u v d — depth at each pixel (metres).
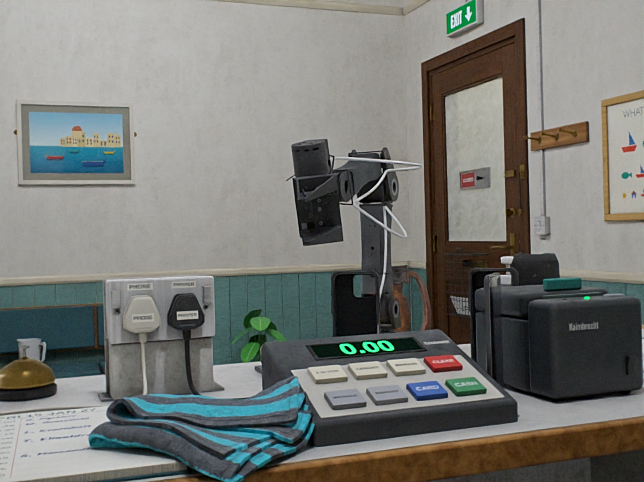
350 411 0.859
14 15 4.383
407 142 5.225
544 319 1.015
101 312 4.434
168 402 0.872
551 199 3.824
